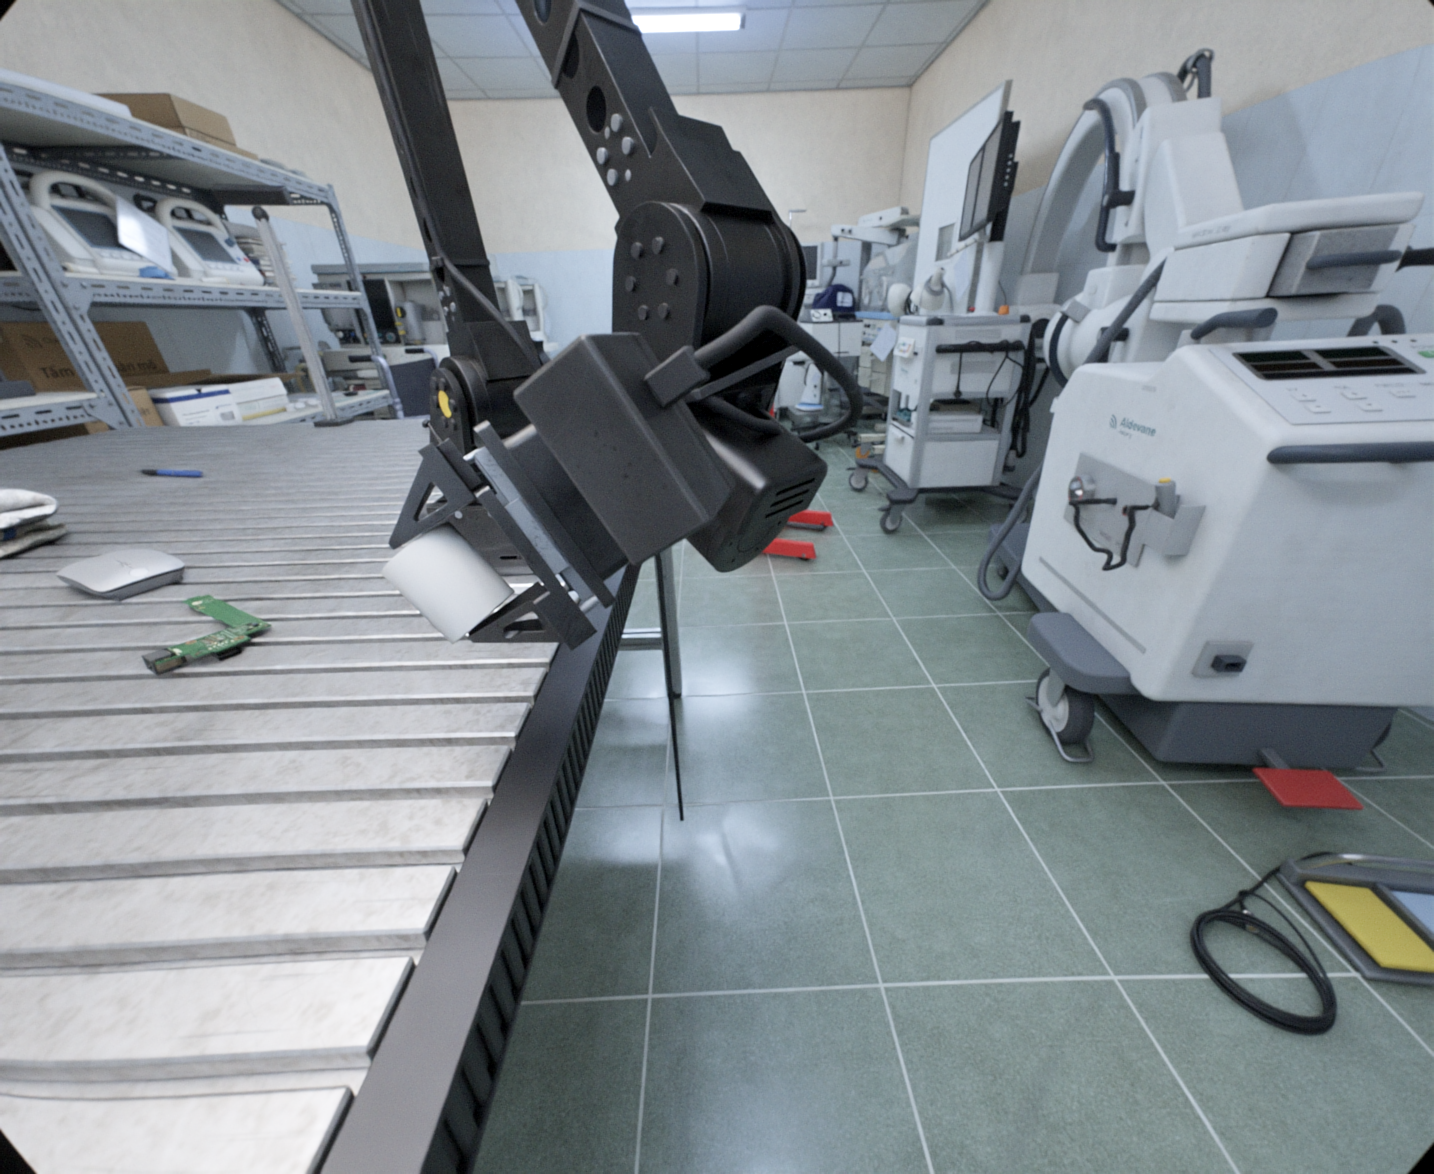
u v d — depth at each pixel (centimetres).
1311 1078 81.9
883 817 123.4
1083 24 265.2
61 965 22.1
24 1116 17.0
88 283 159.7
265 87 312.9
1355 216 102.7
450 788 28.4
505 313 444.9
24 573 55.6
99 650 42.1
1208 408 99.8
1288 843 115.4
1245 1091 80.7
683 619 205.0
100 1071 18.5
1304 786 111.8
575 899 108.2
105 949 21.7
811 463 25.7
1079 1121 77.9
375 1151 16.3
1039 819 121.5
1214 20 200.6
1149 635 114.3
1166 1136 76.6
